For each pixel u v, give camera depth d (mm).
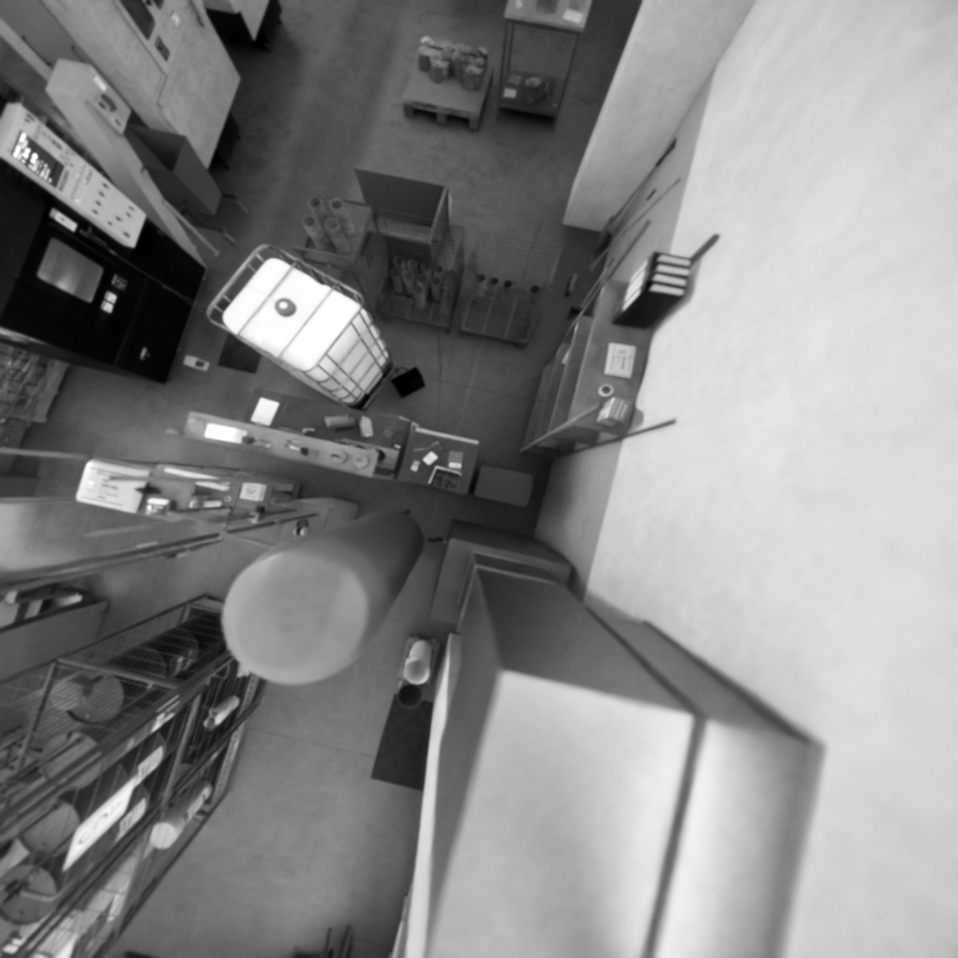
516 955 626
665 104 2240
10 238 1948
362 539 1335
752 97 1513
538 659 753
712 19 1832
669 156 2362
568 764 651
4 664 2451
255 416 2361
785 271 1047
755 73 1544
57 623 2720
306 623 960
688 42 1936
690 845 639
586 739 654
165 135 2636
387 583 1228
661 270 1535
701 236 1616
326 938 2827
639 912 631
